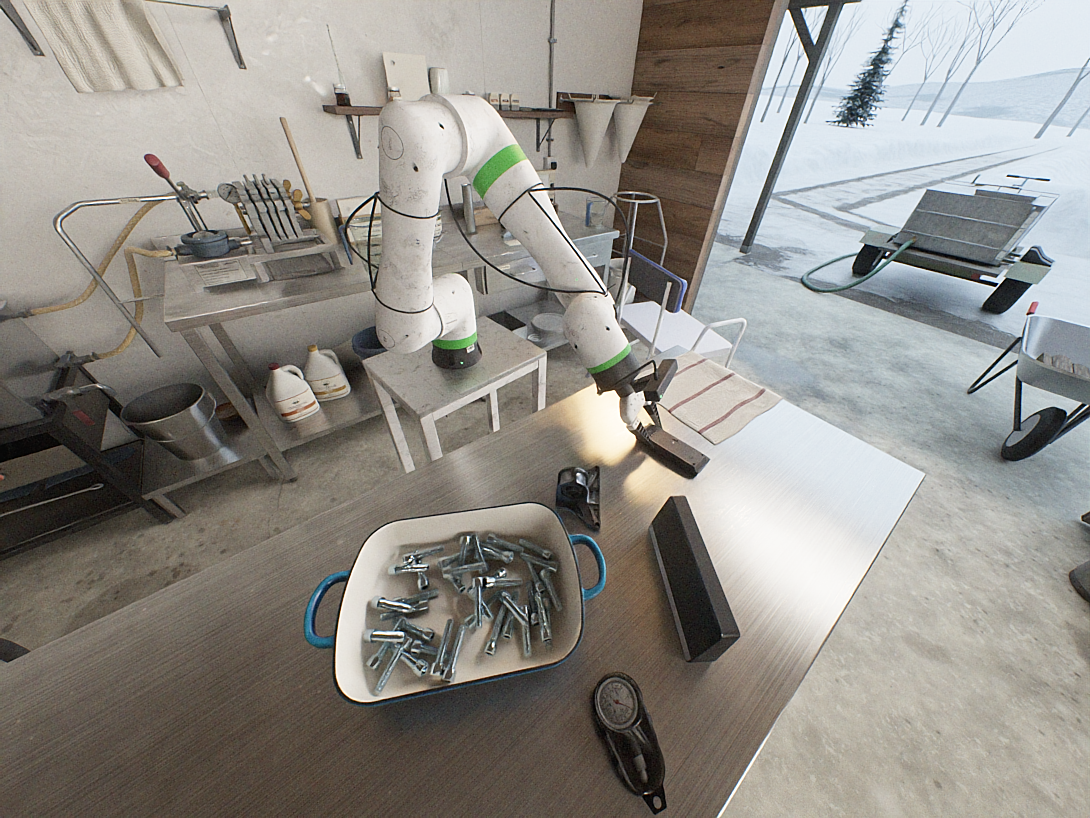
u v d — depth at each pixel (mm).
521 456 795
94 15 1038
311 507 1645
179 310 1194
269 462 1710
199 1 1254
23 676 473
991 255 3215
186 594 556
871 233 3959
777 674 507
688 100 2193
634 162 2629
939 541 1637
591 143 2235
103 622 523
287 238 1552
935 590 1467
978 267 3258
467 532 620
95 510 1419
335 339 2132
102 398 1508
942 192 3294
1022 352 1884
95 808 390
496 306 2715
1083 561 1590
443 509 686
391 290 760
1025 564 1568
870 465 814
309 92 1531
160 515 1524
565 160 2423
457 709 465
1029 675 1255
